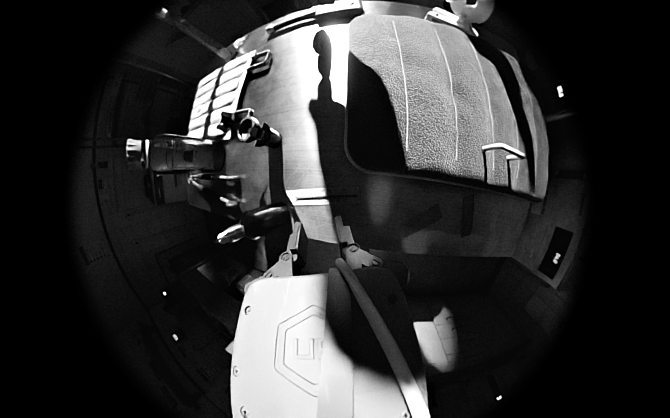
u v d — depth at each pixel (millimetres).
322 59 159
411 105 116
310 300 58
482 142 95
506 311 426
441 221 177
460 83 83
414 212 186
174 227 1104
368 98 125
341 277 67
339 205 214
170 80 484
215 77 195
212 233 1756
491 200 139
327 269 1296
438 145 117
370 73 114
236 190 264
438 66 85
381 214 200
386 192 191
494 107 74
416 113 117
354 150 148
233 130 234
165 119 706
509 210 126
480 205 149
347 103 142
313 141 201
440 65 84
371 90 120
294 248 107
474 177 110
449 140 113
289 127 204
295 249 108
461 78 80
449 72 85
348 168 198
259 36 160
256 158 233
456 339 485
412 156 133
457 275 960
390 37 90
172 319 624
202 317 868
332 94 175
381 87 115
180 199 888
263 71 186
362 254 101
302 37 149
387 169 145
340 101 175
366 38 96
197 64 586
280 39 157
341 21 121
